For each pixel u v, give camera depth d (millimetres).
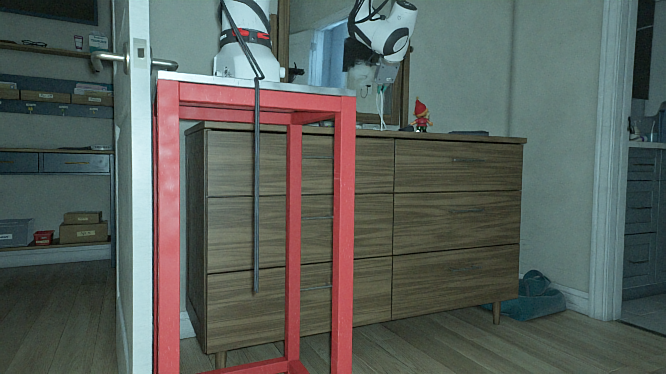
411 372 1493
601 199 2035
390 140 1573
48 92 2899
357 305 1547
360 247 1540
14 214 2896
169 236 785
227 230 1322
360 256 1542
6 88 2802
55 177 2984
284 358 1287
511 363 1578
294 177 1248
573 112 2167
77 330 1834
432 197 1675
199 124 1342
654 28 3051
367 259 1556
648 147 2183
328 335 1798
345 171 928
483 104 2427
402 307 1637
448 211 1715
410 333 1833
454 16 2300
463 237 1757
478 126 2420
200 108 1130
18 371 1486
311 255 1455
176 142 782
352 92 925
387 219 1586
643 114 3105
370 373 1480
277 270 1403
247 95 833
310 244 1451
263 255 1378
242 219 1341
